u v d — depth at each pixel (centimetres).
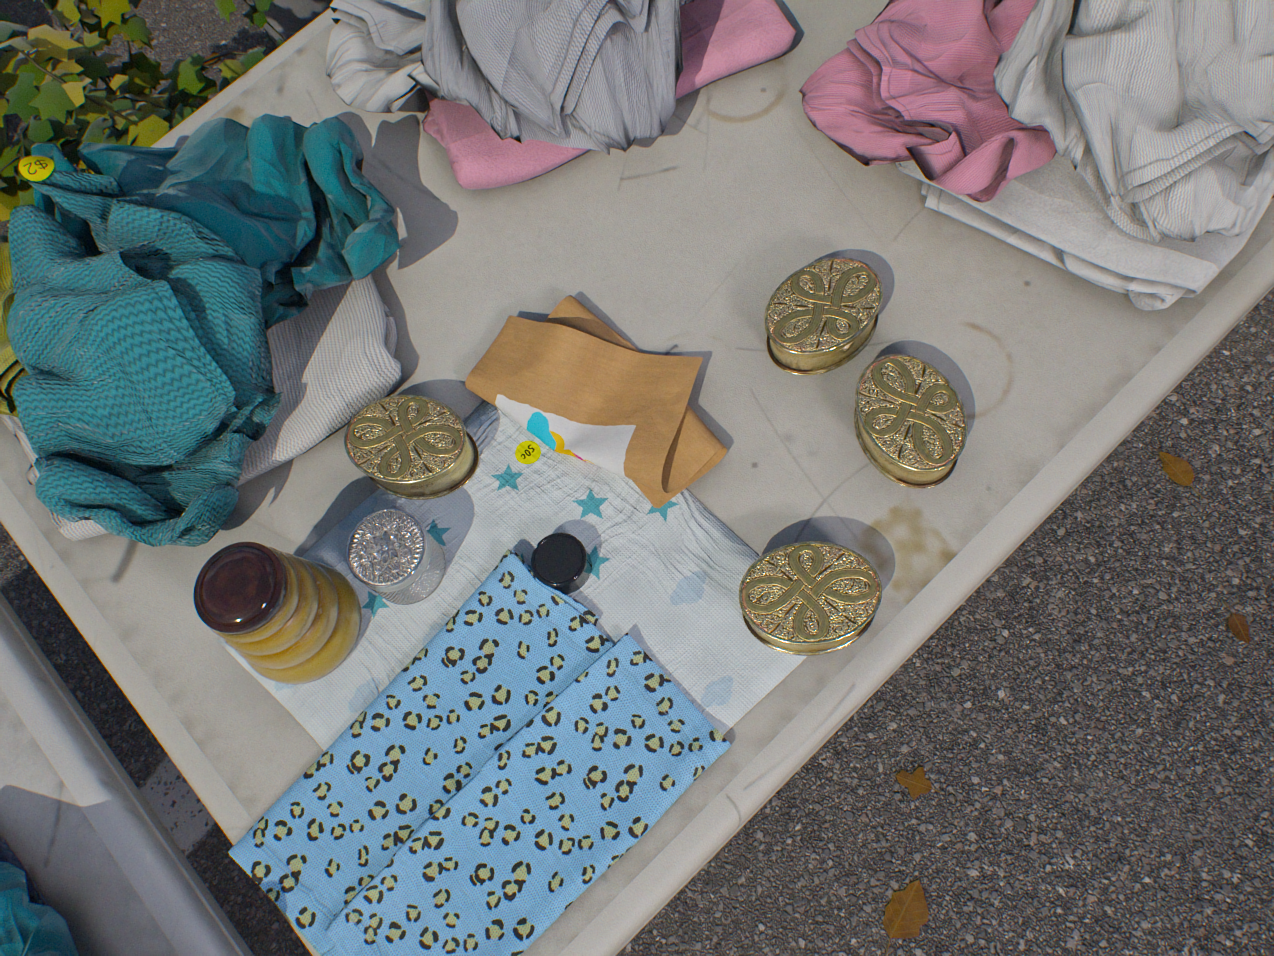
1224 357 141.6
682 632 74.7
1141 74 74.0
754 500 77.7
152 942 71.6
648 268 85.6
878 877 124.2
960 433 73.8
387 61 89.9
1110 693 128.4
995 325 80.3
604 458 78.2
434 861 70.6
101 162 84.2
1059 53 78.0
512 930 68.4
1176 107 75.7
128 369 74.4
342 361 82.5
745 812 70.5
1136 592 132.2
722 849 127.3
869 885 124.0
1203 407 139.5
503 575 76.4
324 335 84.7
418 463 77.7
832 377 80.4
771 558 72.1
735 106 90.3
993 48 82.7
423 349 85.4
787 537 76.4
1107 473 137.9
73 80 106.3
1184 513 134.9
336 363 82.6
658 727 72.1
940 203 83.8
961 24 82.6
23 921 66.5
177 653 78.7
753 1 90.3
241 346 78.2
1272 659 127.6
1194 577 132.0
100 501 75.6
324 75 96.9
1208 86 75.1
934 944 121.0
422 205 90.5
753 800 70.5
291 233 84.1
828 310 78.4
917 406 74.9
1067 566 134.3
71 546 82.9
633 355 82.0
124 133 116.5
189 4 186.9
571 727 72.8
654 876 69.4
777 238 85.2
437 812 71.1
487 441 81.7
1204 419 139.0
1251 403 139.0
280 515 81.7
